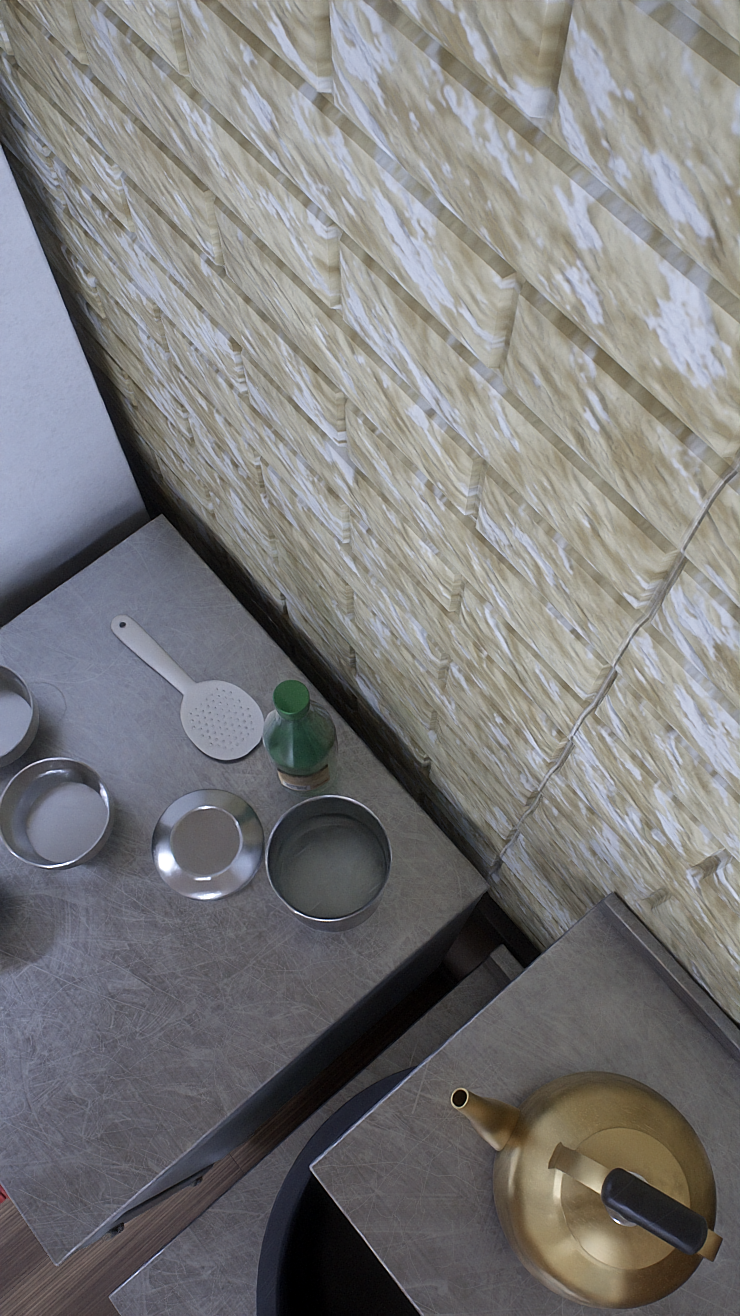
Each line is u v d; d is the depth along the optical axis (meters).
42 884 1.040
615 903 0.827
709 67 0.287
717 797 0.573
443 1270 0.768
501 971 1.189
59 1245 0.934
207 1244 1.175
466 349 0.495
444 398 0.531
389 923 1.028
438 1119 0.802
